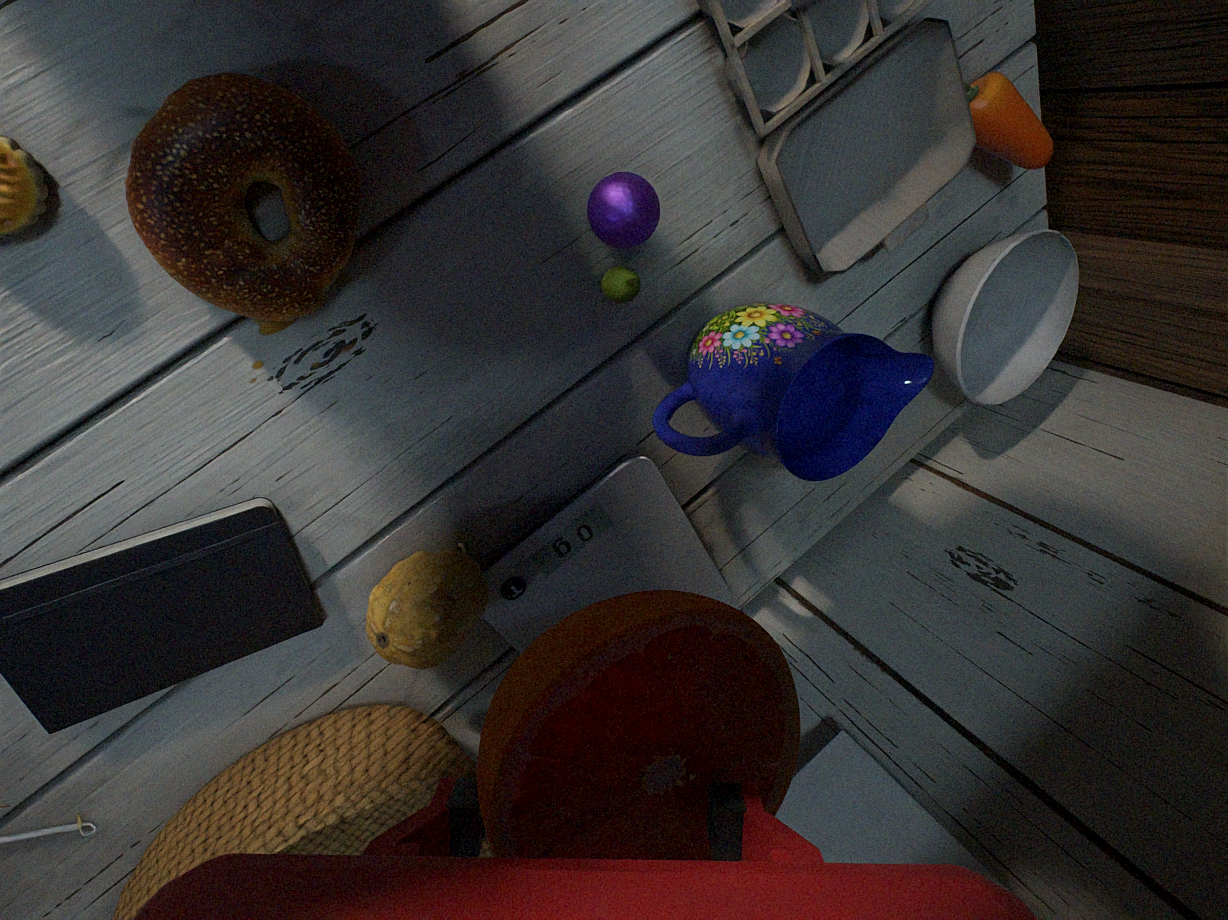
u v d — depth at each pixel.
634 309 0.445
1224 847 0.393
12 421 0.308
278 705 0.429
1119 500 0.571
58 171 0.284
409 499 0.419
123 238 0.303
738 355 0.407
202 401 0.343
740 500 0.565
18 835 0.378
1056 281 0.586
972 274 0.526
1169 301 0.585
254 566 0.375
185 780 0.418
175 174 0.278
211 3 0.287
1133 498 0.567
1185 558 0.515
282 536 0.376
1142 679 0.471
